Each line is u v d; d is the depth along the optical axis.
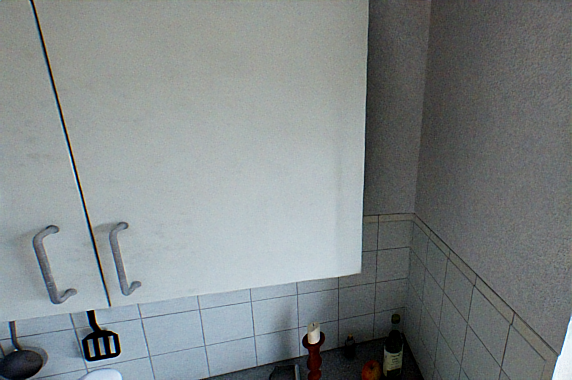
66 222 0.506
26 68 0.437
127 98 0.490
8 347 0.793
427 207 1.044
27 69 0.438
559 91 0.499
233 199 0.596
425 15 0.969
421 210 1.098
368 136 1.013
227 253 0.622
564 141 0.493
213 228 0.597
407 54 0.983
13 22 0.420
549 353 0.531
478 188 0.738
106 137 0.494
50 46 0.440
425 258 1.050
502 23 0.633
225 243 0.614
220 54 0.520
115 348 0.855
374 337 1.269
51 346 0.830
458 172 0.830
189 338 0.970
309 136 0.617
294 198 0.642
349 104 0.629
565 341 0.507
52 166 0.479
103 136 0.492
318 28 0.566
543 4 0.526
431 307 1.013
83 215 0.512
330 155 0.645
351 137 0.651
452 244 0.877
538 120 0.545
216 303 0.971
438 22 0.920
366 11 0.589
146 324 0.908
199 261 0.605
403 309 1.286
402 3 0.931
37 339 0.813
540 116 0.541
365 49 0.609
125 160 0.512
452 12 0.835
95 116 0.481
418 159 1.111
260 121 0.574
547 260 0.535
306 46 0.567
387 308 1.250
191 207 0.572
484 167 0.711
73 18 0.441
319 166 0.642
